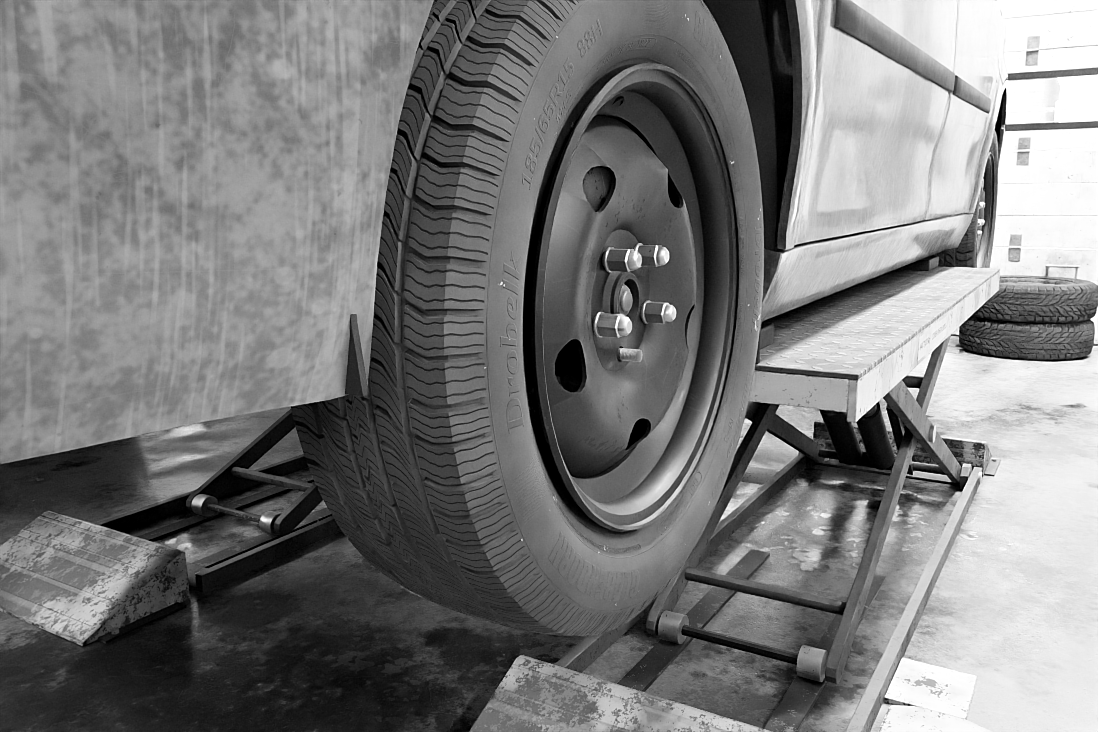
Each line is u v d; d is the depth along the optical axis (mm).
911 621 1690
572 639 1716
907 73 1537
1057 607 1826
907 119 1616
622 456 866
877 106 1401
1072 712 1462
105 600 1797
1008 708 1475
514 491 624
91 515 2407
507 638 1722
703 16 824
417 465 611
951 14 1852
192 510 2375
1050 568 2012
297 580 1990
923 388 2082
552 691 1370
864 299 1847
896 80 1472
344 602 1881
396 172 590
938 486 2570
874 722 1440
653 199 836
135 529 2303
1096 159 4638
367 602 1880
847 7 1147
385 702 1510
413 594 1915
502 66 588
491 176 578
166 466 2834
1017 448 2935
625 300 826
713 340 983
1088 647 1667
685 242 899
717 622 1777
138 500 2521
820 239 1298
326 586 1958
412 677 1587
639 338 880
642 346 882
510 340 599
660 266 883
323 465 661
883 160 1554
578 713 1326
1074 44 4603
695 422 952
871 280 2223
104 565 1896
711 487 955
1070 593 1888
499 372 593
